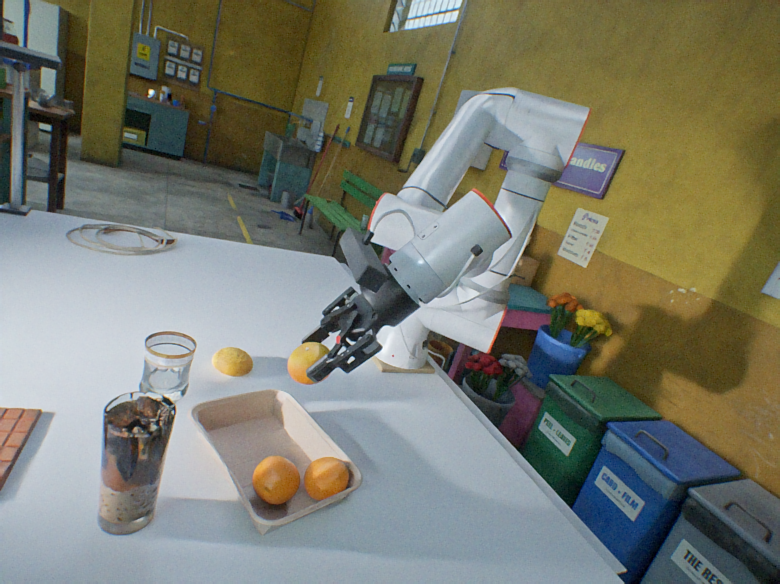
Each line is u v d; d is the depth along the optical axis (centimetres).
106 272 108.0
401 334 100.8
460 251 54.0
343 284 150.0
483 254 55.2
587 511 166.4
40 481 53.5
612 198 215.9
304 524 58.7
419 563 58.3
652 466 146.3
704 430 170.4
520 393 213.8
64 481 54.4
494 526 68.3
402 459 76.4
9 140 232.1
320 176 610.4
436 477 74.7
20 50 111.6
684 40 194.0
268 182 716.9
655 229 195.8
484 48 319.0
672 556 139.0
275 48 742.9
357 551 57.3
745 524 126.2
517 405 214.6
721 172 175.3
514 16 294.3
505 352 266.9
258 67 745.2
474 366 193.3
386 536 60.8
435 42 380.3
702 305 175.9
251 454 67.3
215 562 50.6
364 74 512.6
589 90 235.0
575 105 84.6
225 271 130.4
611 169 216.3
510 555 64.0
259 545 54.1
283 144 614.1
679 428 173.5
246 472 63.8
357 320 57.5
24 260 101.8
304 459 69.6
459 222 53.9
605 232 217.2
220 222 472.5
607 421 166.4
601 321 193.4
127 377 75.2
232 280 125.8
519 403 213.7
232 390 80.2
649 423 169.7
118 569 47.0
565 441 177.3
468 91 304.5
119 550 48.8
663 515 146.7
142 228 143.3
